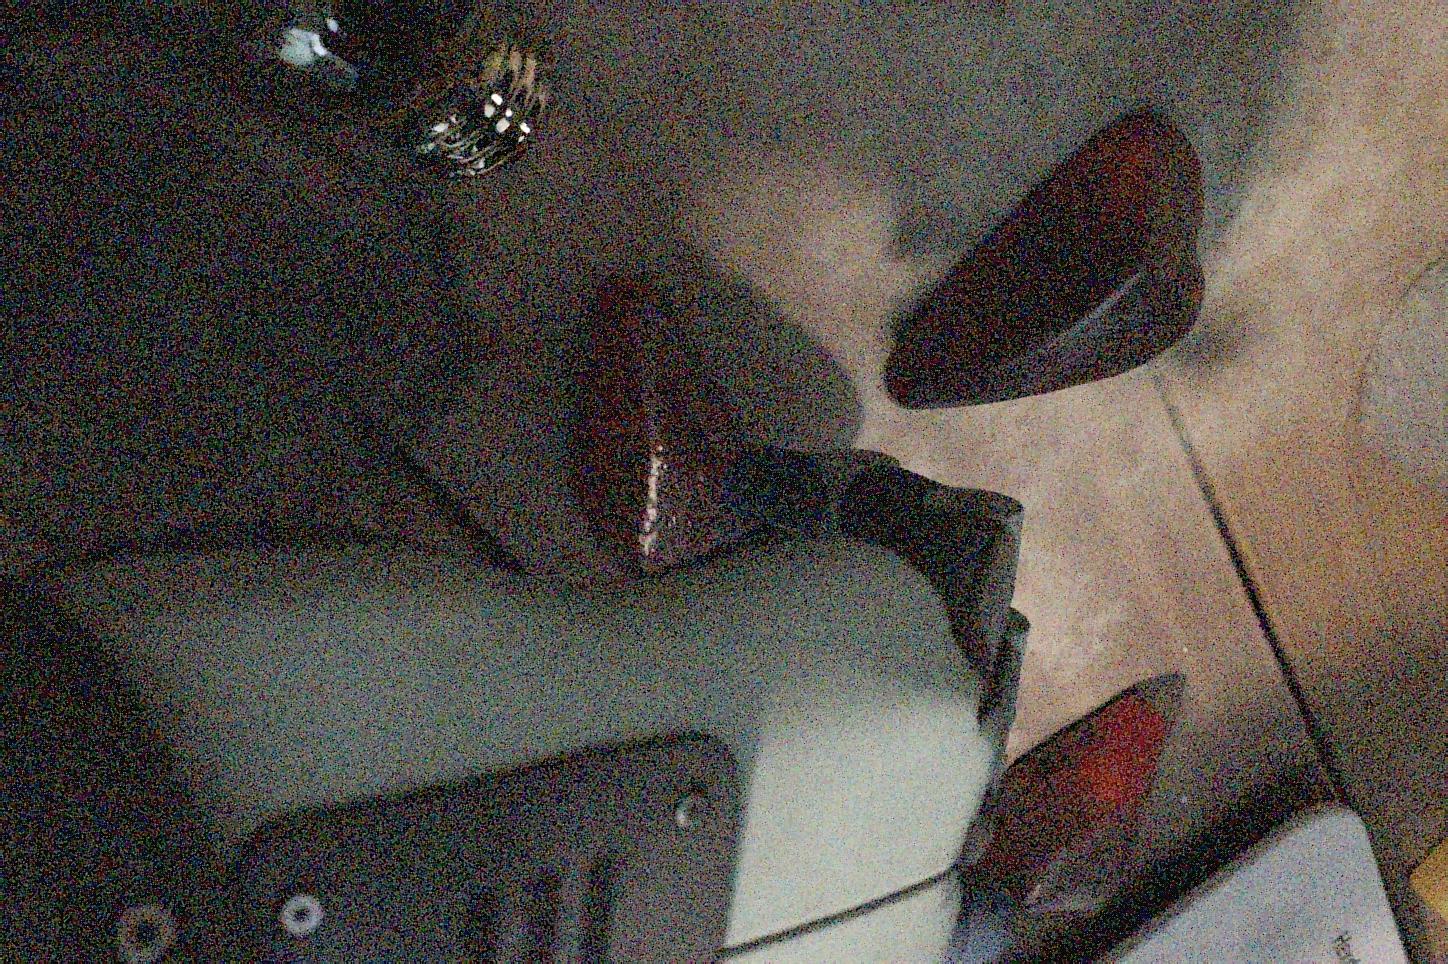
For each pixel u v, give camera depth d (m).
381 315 0.207
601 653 0.102
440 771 0.091
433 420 0.219
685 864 0.102
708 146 0.213
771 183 0.221
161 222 0.186
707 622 0.108
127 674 0.084
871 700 0.111
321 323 0.204
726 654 0.107
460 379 0.216
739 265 0.226
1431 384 0.312
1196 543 0.309
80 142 0.178
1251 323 0.278
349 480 0.218
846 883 0.116
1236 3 0.237
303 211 0.194
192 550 0.095
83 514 0.204
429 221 0.201
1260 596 0.331
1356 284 0.286
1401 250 0.286
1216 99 0.246
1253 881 0.359
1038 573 0.293
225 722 0.085
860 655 0.113
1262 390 0.291
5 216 0.179
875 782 0.113
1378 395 0.307
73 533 0.205
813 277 0.233
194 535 0.098
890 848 0.118
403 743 0.090
